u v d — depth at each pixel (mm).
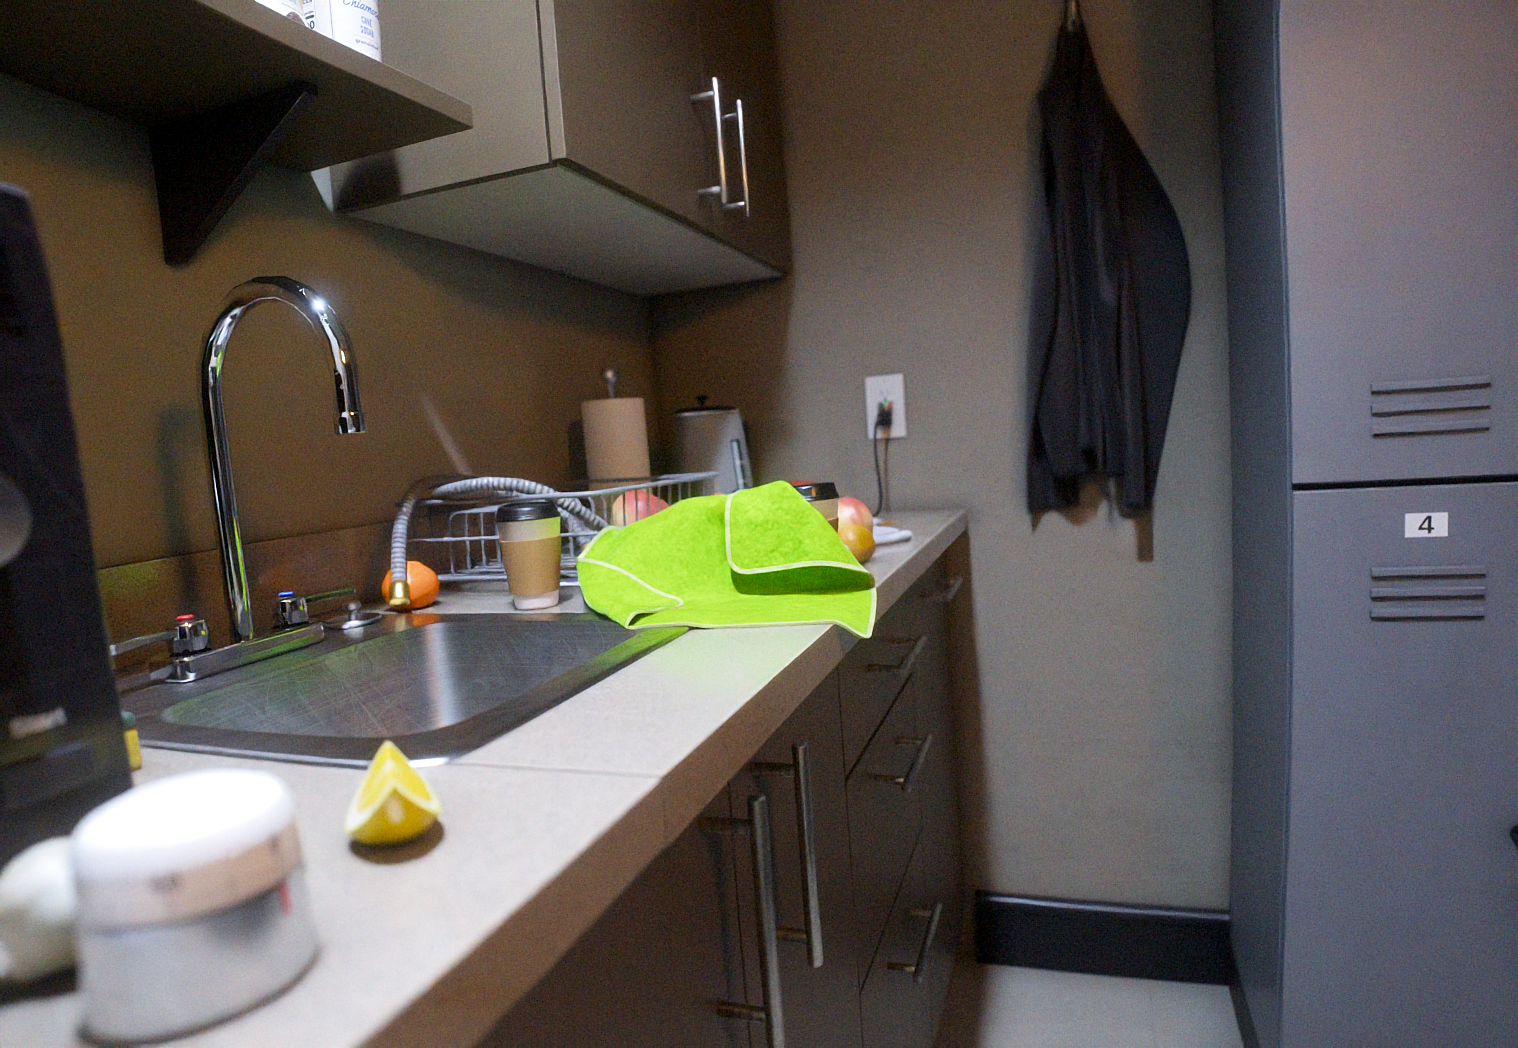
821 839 808
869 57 1579
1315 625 1065
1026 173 1519
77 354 742
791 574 873
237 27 638
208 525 862
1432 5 948
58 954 273
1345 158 986
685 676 595
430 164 968
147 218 803
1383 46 962
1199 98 1413
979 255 1563
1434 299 976
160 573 796
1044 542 1592
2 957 300
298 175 973
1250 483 1311
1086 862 1646
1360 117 976
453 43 938
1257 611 1286
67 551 346
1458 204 958
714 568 874
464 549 1207
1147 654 1560
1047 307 1443
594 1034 429
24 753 330
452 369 1219
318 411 998
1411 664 1033
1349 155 985
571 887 344
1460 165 954
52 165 733
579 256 1371
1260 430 1223
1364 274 996
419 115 846
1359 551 1037
